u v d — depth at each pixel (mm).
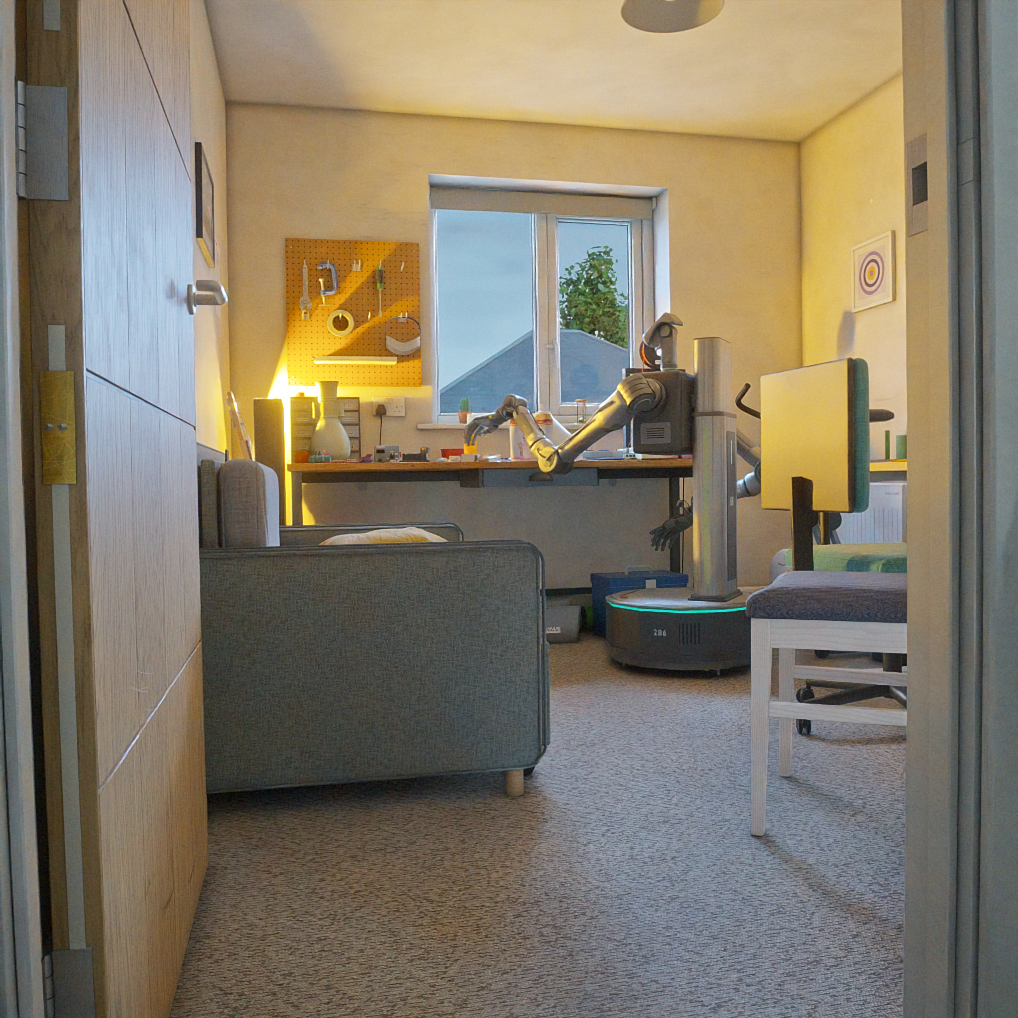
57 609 810
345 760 1936
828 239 4418
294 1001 1230
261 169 4085
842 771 2168
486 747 1999
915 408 969
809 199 4574
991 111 859
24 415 1063
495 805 1983
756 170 4599
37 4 794
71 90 802
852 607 1699
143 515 1098
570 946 1370
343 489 4201
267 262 4102
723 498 3294
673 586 4061
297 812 1954
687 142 4516
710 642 3192
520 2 3243
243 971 1308
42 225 800
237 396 4090
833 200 4366
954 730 909
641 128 4442
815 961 1311
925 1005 947
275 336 4118
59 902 817
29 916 733
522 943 1382
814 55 3675
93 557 834
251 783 1900
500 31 3455
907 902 1004
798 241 4658
